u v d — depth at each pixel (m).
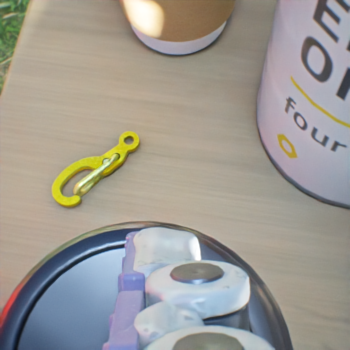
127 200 0.251
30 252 0.244
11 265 0.242
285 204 0.249
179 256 0.103
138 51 0.278
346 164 0.212
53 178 0.256
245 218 0.247
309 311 0.233
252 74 0.272
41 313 0.128
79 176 0.256
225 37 0.280
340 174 0.220
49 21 0.285
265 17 0.284
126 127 0.264
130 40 0.281
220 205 0.250
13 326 0.125
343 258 0.240
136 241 0.110
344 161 0.211
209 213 0.248
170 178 0.254
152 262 0.097
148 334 0.074
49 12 0.287
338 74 0.174
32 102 0.269
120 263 0.133
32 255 0.243
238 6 0.286
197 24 0.248
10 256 0.243
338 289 0.236
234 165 0.256
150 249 0.104
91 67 0.276
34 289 0.128
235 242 0.244
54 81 0.273
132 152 0.259
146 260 0.098
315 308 0.233
